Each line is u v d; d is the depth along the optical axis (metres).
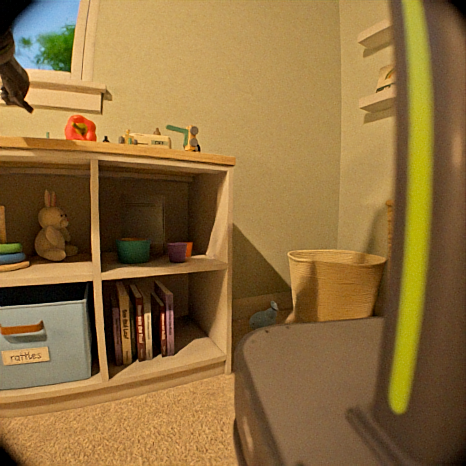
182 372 0.732
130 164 0.646
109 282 0.936
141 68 0.942
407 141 0.216
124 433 0.543
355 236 1.393
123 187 0.932
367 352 0.430
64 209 0.849
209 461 0.486
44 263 0.692
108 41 0.876
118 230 0.937
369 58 1.252
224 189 0.756
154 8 0.935
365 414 0.262
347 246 1.440
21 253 0.620
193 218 0.996
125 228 0.876
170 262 0.753
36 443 0.474
